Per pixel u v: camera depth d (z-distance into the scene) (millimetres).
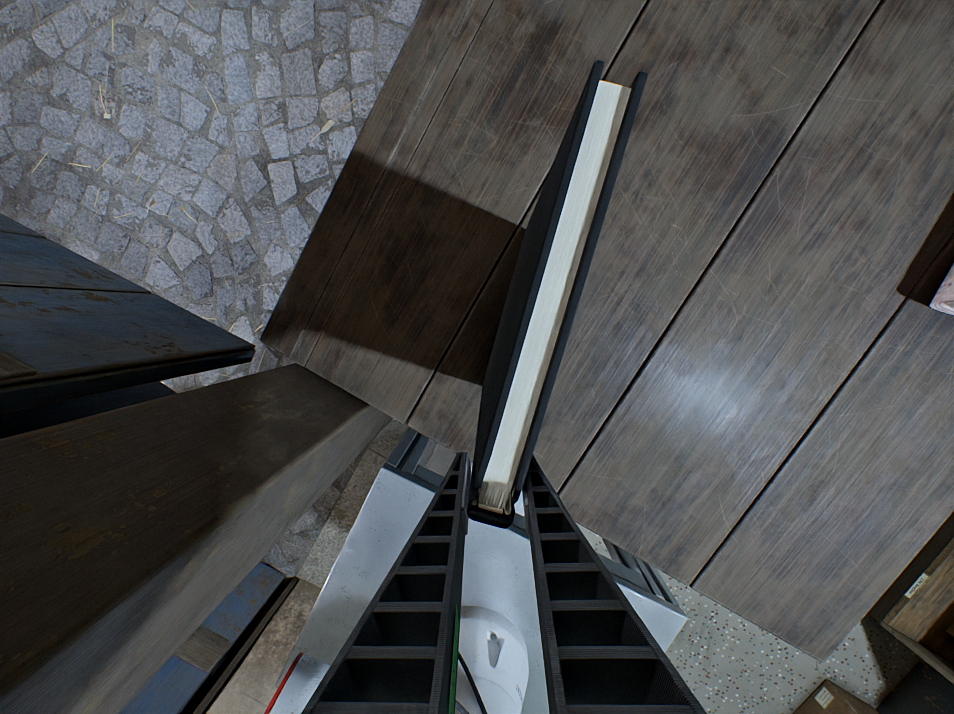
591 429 331
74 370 183
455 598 93
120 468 150
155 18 1112
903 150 288
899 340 307
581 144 105
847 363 312
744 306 310
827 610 342
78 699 120
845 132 289
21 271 247
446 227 315
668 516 338
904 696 1241
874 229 297
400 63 300
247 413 231
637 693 78
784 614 345
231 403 232
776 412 321
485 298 321
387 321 328
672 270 310
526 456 115
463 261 318
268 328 335
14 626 94
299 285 328
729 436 325
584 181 106
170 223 1195
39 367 173
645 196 303
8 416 226
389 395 337
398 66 300
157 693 873
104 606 108
